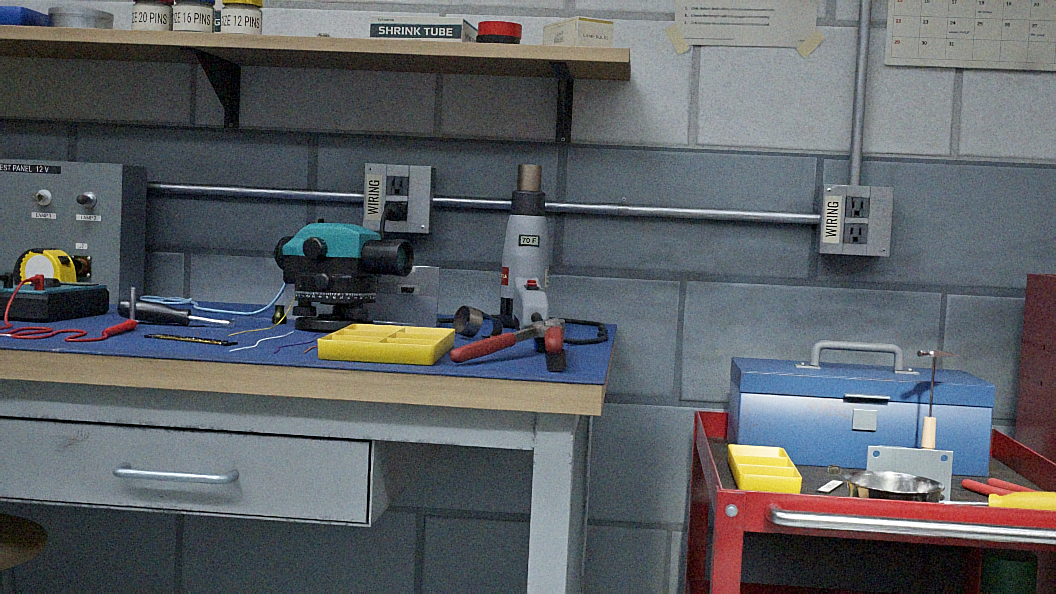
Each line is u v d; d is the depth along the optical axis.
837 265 1.906
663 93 1.913
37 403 1.322
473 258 1.955
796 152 1.903
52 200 1.844
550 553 1.279
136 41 1.754
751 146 1.907
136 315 1.569
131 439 1.323
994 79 1.869
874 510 1.310
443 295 1.963
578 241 1.939
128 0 1.980
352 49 1.727
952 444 1.664
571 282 1.944
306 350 1.364
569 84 1.919
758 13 1.892
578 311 1.946
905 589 1.925
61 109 1.998
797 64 1.893
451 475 1.978
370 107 1.955
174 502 1.323
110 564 2.037
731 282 1.923
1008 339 1.889
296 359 1.295
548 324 1.437
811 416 1.679
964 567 1.916
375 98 1.954
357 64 1.872
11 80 2.003
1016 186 1.876
